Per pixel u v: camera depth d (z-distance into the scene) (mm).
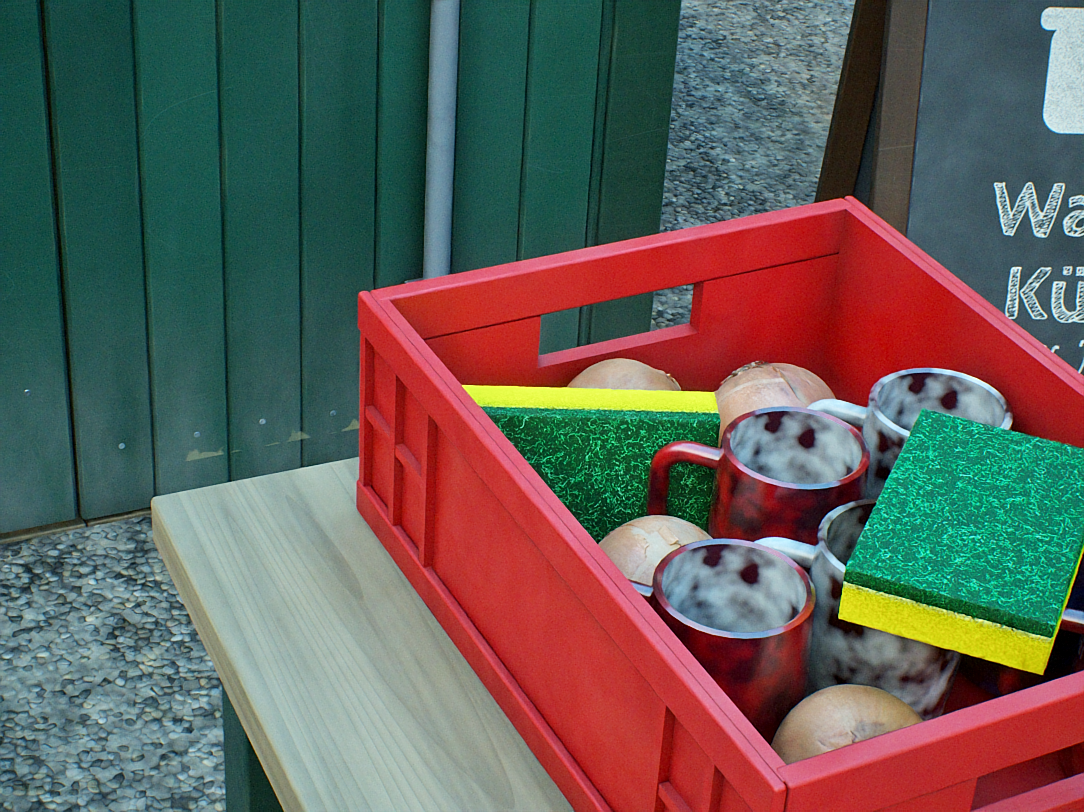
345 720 1036
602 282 1164
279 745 1019
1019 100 2300
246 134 2392
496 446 996
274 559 1139
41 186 2325
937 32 2268
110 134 2326
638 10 2509
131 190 2371
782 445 1100
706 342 1221
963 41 2274
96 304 2427
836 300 1245
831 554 986
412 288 1114
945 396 1134
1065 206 2343
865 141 2537
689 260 1184
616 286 1170
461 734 1033
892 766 839
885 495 978
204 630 1113
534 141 2551
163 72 2314
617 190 2629
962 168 2320
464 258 2597
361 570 1135
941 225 2340
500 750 1025
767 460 1105
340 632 1092
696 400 1101
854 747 837
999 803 906
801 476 1110
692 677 866
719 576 1002
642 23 2520
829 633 996
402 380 1076
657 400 1099
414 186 2516
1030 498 982
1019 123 2308
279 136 2410
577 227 2642
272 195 2446
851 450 1077
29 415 2465
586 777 983
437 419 1045
